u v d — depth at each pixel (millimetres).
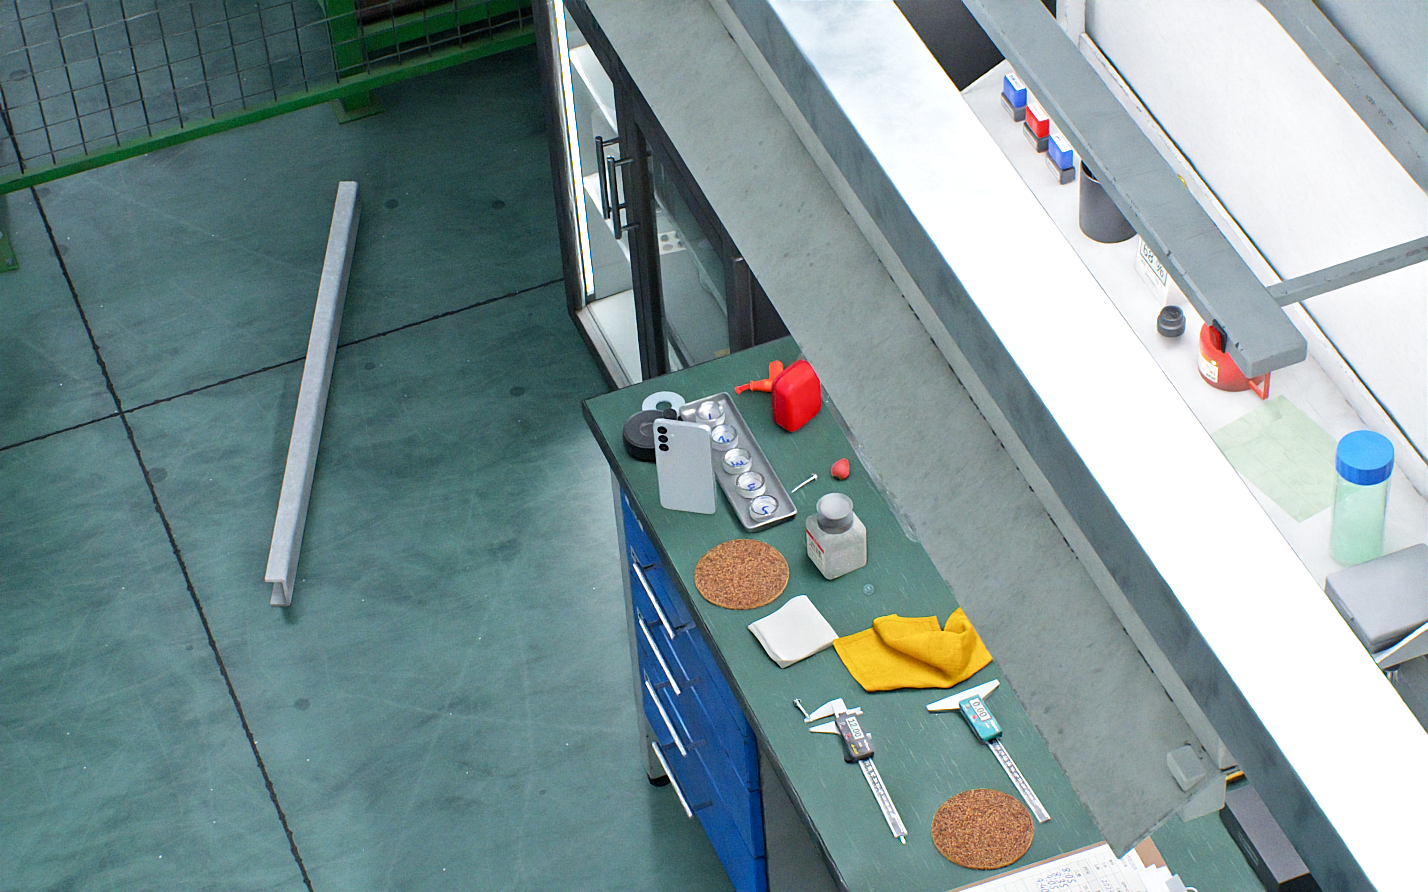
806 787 4342
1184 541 2024
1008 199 2250
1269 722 1922
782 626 4528
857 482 4718
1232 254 3690
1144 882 4197
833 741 4393
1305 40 3971
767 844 4802
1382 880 1840
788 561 4621
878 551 4624
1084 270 2197
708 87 2542
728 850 4966
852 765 4363
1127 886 4196
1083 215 4446
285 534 5746
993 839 4259
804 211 2428
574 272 5928
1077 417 2103
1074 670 2120
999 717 4404
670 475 4655
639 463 4770
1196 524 2033
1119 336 2151
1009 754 4360
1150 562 2015
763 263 2430
